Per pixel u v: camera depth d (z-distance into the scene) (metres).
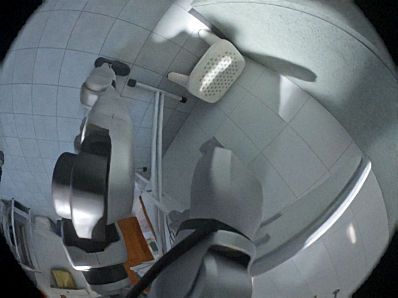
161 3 0.342
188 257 0.054
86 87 0.238
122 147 0.165
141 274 0.438
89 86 0.238
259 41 0.378
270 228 0.280
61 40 0.207
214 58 0.524
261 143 0.634
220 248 0.091
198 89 0.629
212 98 0.722
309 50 0.201
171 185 1.155
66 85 0.391
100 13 0.239
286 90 0.535
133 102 0.718
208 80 0.611
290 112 0.527
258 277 0.503
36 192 0.565
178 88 0.806
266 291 0.422
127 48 0.462
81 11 0.164
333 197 0.138
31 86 0.215
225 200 0.085
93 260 0.093
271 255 0.152
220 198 0.085
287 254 0.133
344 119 0.287
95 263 0.091
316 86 0.331
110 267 0.112
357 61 0.071
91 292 0.624
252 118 0.674
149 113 0.842
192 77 0.563
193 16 0.462
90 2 0.154
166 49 0.568
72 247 0.083
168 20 0.437
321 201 0.172
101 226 0.107
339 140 0.349
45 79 0.271
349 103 0.199
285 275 0.392
